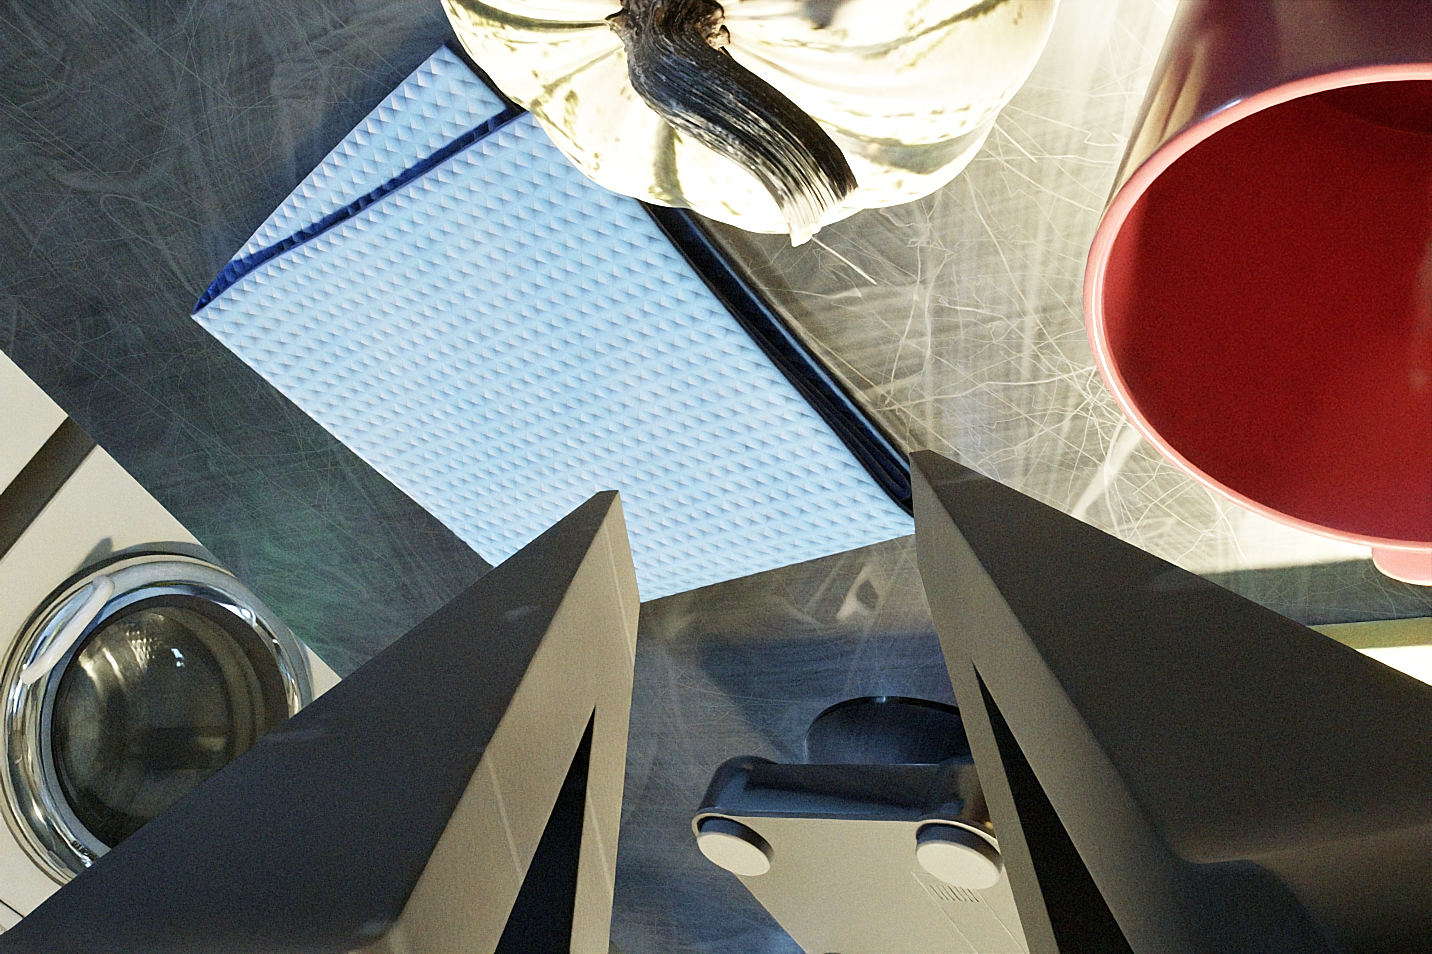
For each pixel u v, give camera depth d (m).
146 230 0.457
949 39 0.240
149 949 0.068
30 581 1.970
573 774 0.105
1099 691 0.080
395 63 0.370
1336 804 0.067
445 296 0.408
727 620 0.494
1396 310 0.254
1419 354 0.247
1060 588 0.092
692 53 0.229
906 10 0.233
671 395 0.403
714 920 0.673
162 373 0.513
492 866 0.083
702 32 0.238
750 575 0.471
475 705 0.088
